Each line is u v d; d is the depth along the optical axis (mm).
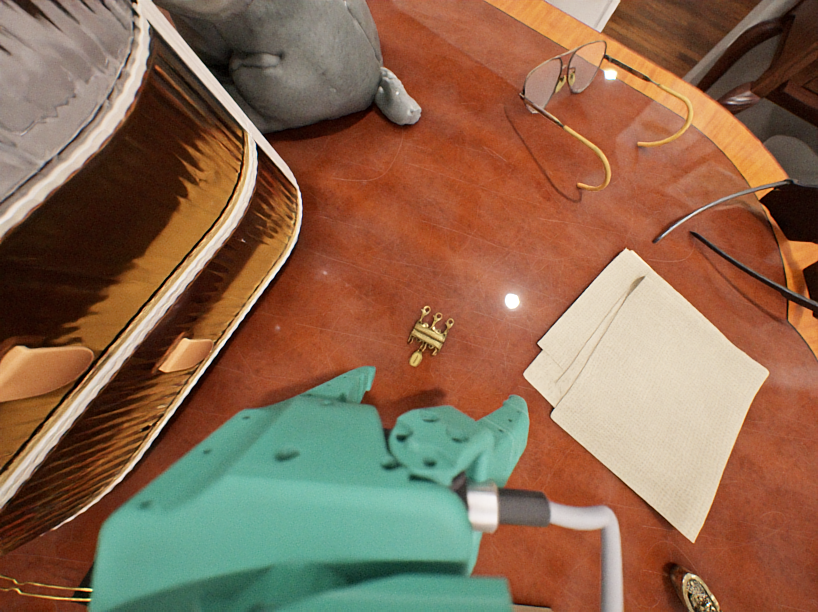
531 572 188
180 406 194
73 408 116
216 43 192
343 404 75
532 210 266
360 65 218
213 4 152
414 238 246
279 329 214
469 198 262
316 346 213
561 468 208
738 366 230
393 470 53
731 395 224
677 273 263
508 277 245
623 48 341
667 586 194
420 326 221
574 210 270
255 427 68
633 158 296
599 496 205
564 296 245
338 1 188
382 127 274
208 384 199
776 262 278
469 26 325
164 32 106
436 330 223
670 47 1485
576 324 235
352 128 270
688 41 1513
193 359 164
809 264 281
